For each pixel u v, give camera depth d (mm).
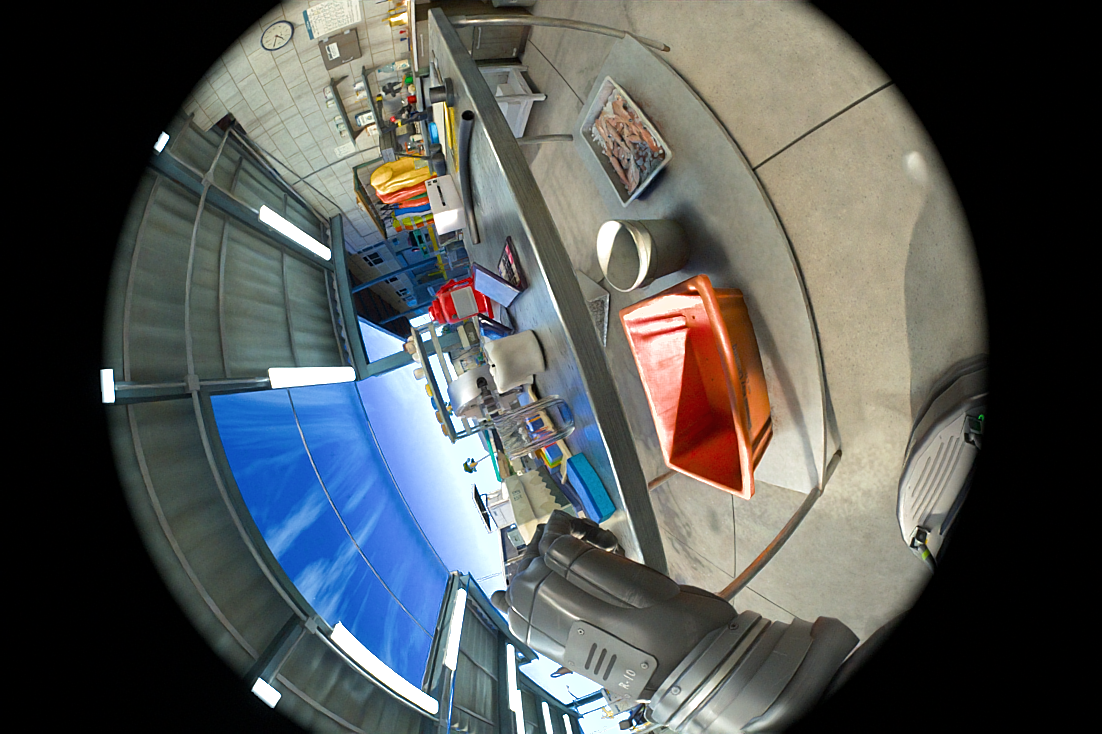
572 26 415
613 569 88
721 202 586
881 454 374
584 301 286
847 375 506
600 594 82
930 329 190
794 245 575
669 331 910
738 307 619
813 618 484
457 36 273
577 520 148
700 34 370
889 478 326
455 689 1378
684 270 839
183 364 643
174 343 574
